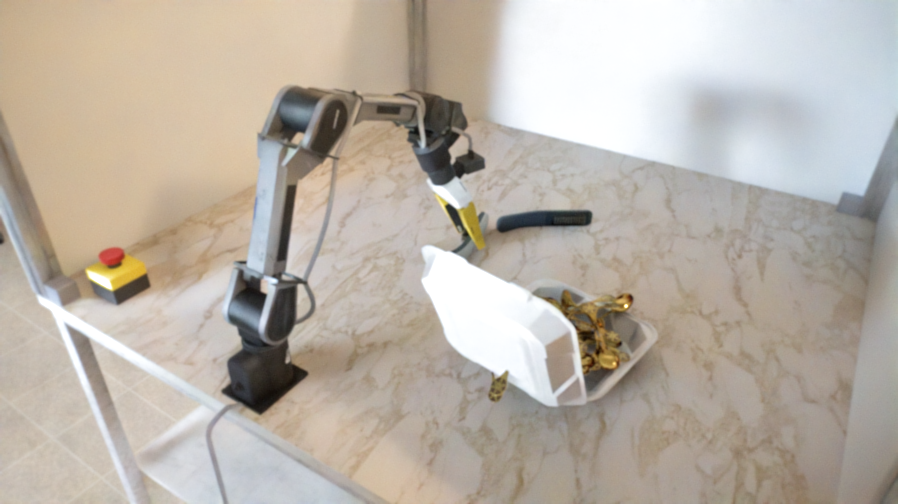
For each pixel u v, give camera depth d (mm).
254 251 846
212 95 1314
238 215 1368
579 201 1444
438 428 878
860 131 1358
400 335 1043
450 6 1747
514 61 1719
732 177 1546
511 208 1412
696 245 1292
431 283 794
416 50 1825
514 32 1680
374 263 1220
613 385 890
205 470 1391
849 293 1160
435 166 1129
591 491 796
